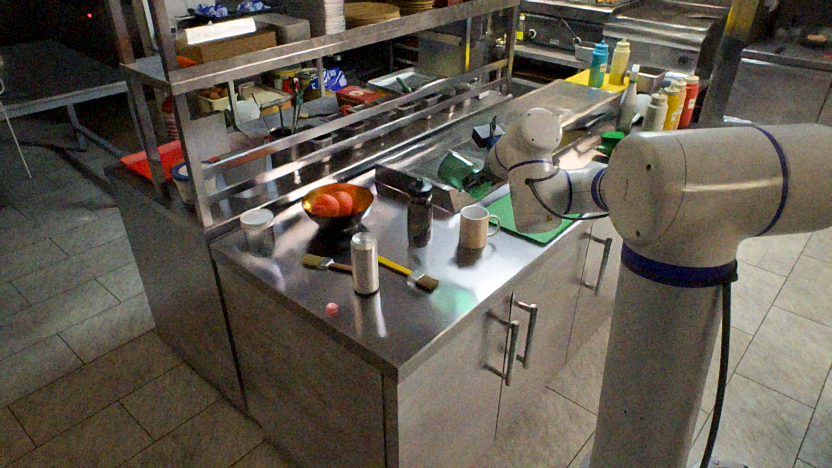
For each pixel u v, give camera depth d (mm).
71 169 4088
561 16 4179
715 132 655
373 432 1486
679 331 698
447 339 1396
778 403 2292
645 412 757
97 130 4707
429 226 1634
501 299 1583
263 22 1749
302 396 1698
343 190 1837
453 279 1541
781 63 3336
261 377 1857
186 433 2164
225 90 4158
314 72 4819
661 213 623
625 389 766
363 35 1872
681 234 648
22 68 3359
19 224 3448
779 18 3815
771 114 3451
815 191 637
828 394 2332
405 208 1868
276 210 1854
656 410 750
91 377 2404
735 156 629
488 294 1486
